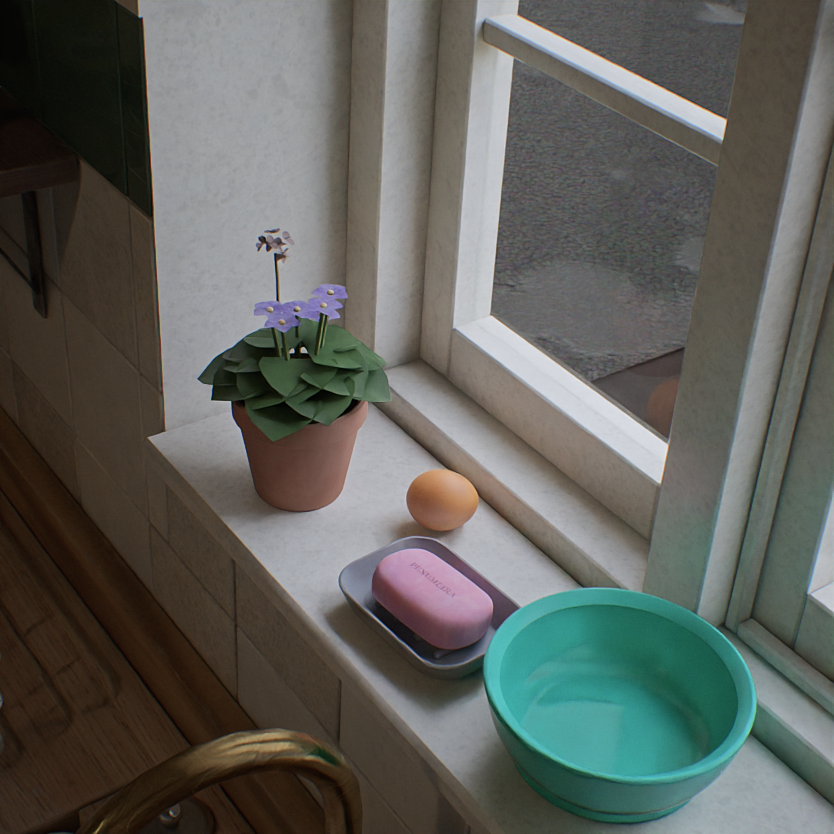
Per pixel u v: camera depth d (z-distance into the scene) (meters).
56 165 1.141
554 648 0.957
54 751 1.233
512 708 0.923
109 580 1.324
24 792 1.195
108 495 1.337
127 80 1.034
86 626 1.360
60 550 1.411
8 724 1.255
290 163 1.121
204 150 1.070
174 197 1.074
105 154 1.106
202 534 1.169
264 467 1.073
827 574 0.938
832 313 0.847
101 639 1.347
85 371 1.290
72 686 1.296
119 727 1.260
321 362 1.034
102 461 1.323
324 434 1.043
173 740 1.251
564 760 0.832
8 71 1.230
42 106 1.189
